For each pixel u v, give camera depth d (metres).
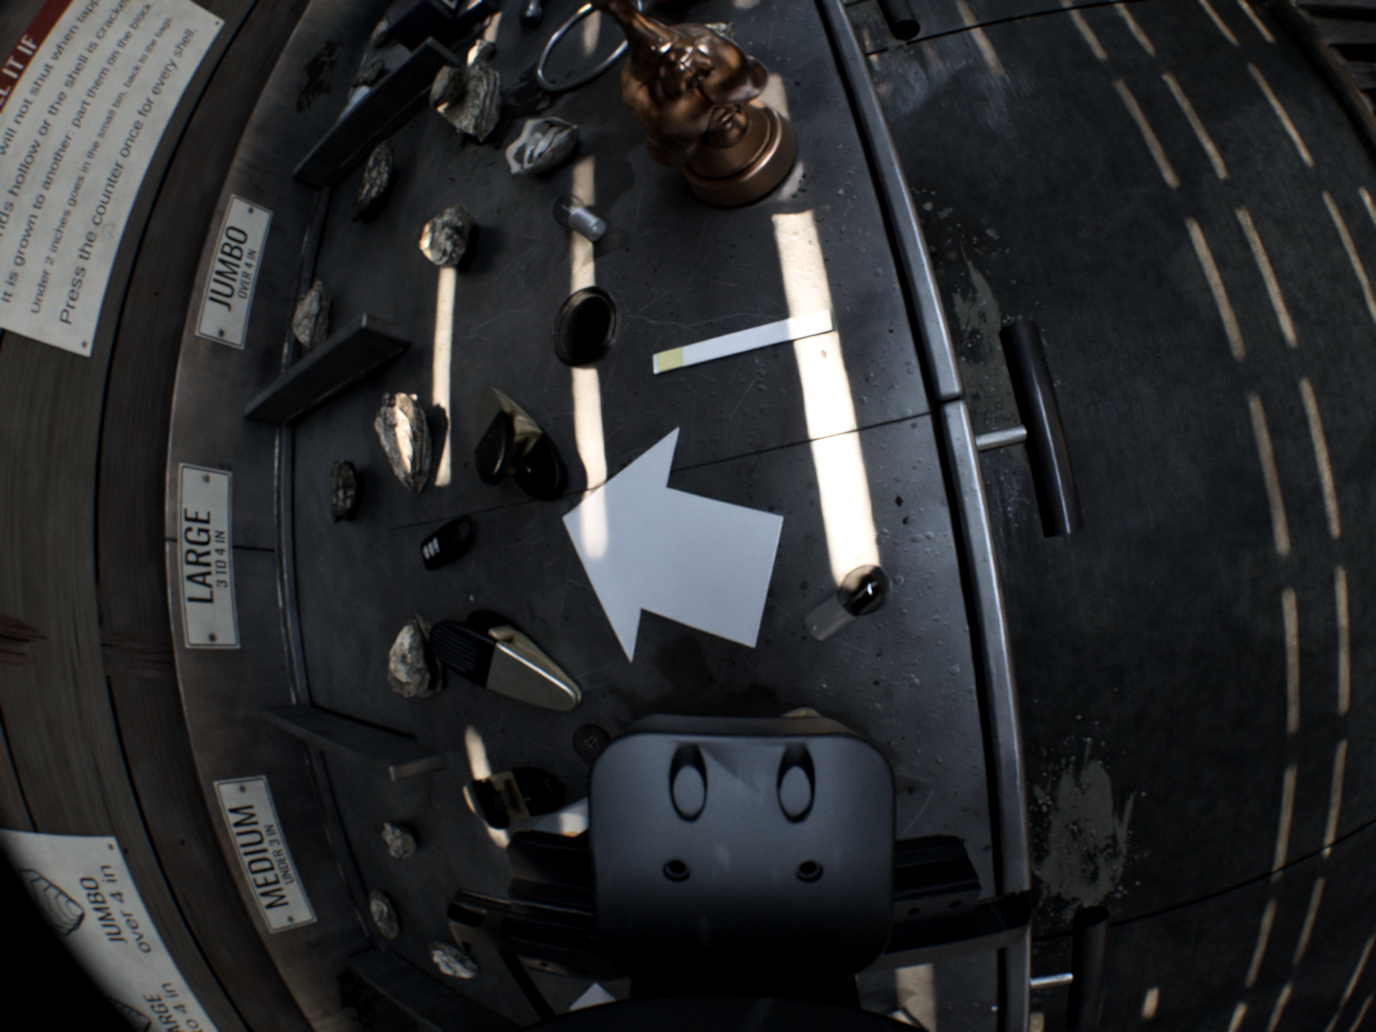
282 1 0.543
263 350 0.529
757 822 0.073
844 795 0.076
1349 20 0.842
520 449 0.355
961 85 1.279
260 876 0.291
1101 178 1.120
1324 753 0.696
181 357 0.408
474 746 0.344
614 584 0.321
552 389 0.366
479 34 0.529
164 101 0.368
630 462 0.334
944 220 1.235
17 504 0.173
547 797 0.302
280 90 0.540
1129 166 1.099
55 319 0.243
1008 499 1.087
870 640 0.269
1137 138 1.100
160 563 0.364
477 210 0.439
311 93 0.599
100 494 0.298
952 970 0.209
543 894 0.116
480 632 0.310
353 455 0.476
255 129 0.506
